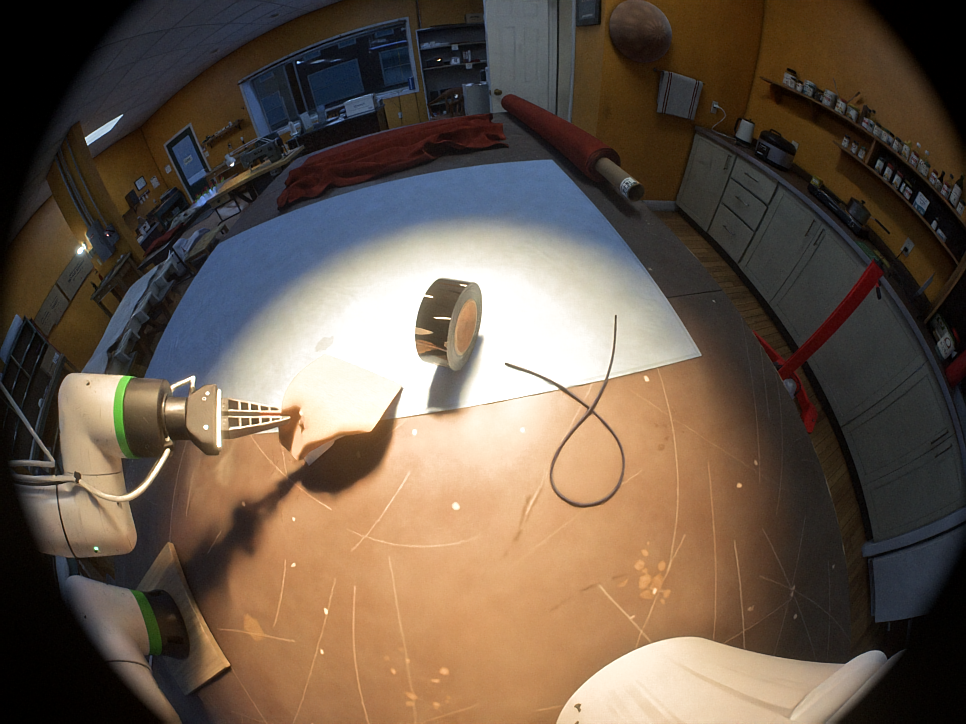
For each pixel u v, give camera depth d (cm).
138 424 15.1
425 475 37.4
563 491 35.4
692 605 23.7
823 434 105.9
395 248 67.8
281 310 58.1
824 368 111.3
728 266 192.7
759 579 23.0
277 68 285.5
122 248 148.1
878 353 69.5
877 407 69.1
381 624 24.9
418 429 41.4
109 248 128.8
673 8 87.1
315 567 28.7
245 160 199.3
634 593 26.4
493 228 70.2
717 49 107.1
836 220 85.9
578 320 51.8
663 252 63.6
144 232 180.3
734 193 158.8
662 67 129.6
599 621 24.7
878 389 69.4
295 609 24.3
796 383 122.2
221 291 66.6
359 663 20.8
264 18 143.9
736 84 129.1
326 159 123.7
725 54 108.8
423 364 47.8
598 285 56.9
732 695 6.0
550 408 42.5
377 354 49.4
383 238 71.1
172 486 31.9
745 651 12.1
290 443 34.3
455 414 42.6
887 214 60.9
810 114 88.9
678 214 238.1
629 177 69.7
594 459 37.7
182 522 28.1
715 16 82.6
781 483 30.8
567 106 253.5
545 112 110.4
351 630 23.8
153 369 50.0
